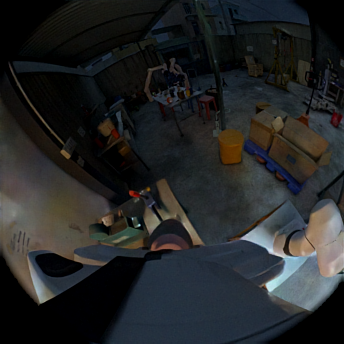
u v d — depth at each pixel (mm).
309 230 170
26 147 343
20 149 283
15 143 238
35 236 211
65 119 952
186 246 150
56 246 309
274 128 1058
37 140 443
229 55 4952
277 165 1233
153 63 4040
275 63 2120
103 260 56
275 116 1169
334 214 101
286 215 429
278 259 58
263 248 75
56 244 318
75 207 655
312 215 172
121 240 619
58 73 843
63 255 313
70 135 982
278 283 228
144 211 754
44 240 255
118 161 2010
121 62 3401
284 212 443
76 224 570
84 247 72
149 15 813
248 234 461
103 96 3694
